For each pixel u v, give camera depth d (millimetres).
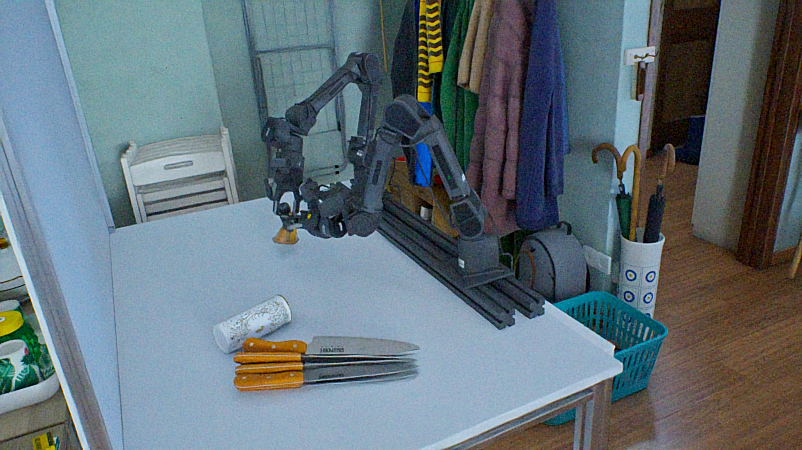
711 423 2041
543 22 2042
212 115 2896
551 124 2128
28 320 1402
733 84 3013
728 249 3251
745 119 2995
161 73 2738
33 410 1143
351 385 1059
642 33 2189
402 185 3520
